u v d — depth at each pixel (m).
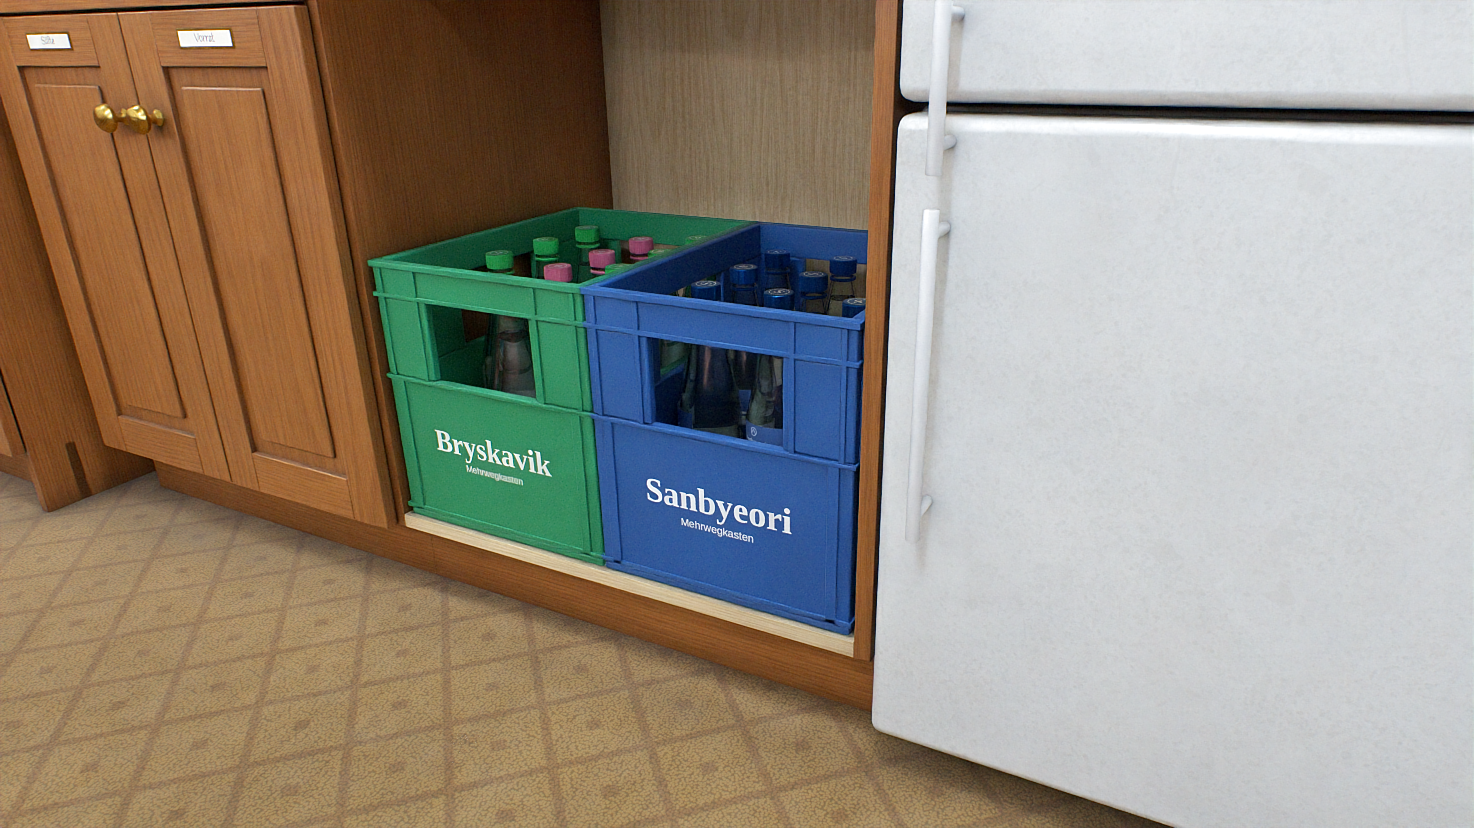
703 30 1.321
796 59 1.273
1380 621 0.670
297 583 1.271
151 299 1.272
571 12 1.331
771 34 1.277
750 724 0.998
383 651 1.127
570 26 1.334
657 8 1.342
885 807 0.889
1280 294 0.629
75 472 1.499
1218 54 0.599
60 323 1.444
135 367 1.348
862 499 0.872
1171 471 0.702
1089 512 0.743
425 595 1.239
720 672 1.081
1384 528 0.648
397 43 1.074
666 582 1.036
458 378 1.221
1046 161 0.669
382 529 1.309
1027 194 0.683
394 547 1.310
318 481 1.230
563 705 1.031
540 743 0.976
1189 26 0.601
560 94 1.338
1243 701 0.737
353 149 1.045
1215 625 0.727
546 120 1.321
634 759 0.952
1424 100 0.560
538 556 1.109
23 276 1.390
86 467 1.512
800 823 0.872
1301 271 0.618
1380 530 0.649
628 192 1.471
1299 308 0.626
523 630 1.163
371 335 1.113
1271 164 0.606
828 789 0.911
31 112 1.252
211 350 1.241
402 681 1.073
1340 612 0.680
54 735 0.997
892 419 0.797
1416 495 0.632
